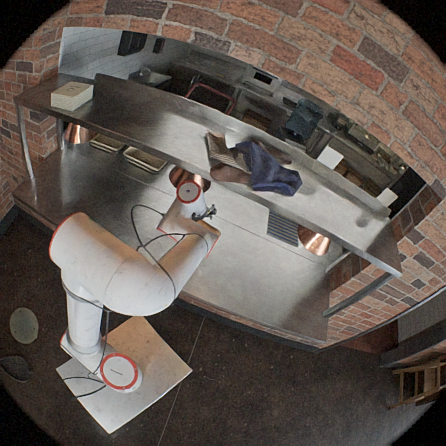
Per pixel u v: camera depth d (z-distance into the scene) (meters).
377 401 1.802
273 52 0.551
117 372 0.570
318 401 1.708
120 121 0.724
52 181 1.060
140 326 0.872
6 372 0.943
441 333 1.489
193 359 1.682
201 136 0.808
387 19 0.344
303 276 1.263
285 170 0.821
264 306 1.083
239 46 0.561
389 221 0.967
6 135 1.045
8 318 1.237
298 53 0.532
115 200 1.142
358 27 0.407
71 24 0.528
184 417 1.368
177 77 2.922
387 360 2.050
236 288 1.093
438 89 0.416
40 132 0.970
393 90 0.501
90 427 1.054
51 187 1.038
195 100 3.137
